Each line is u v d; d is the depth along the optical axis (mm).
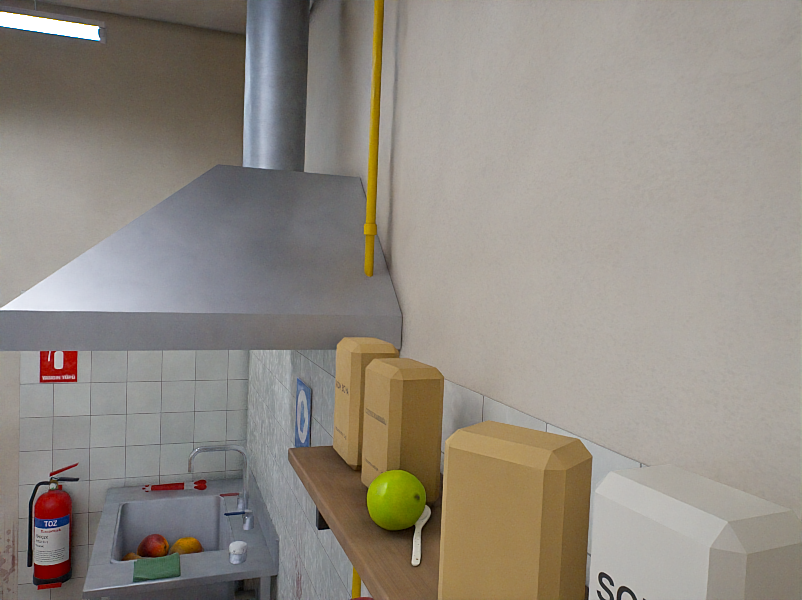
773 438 448
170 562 2238
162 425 3034
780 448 443
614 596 389
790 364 437
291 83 1524
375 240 1273
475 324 879
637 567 372
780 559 333
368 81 1372
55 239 2831
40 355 2834
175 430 3056
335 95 1641
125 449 2984
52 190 2815
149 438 3017
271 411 2477
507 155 806
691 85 525
